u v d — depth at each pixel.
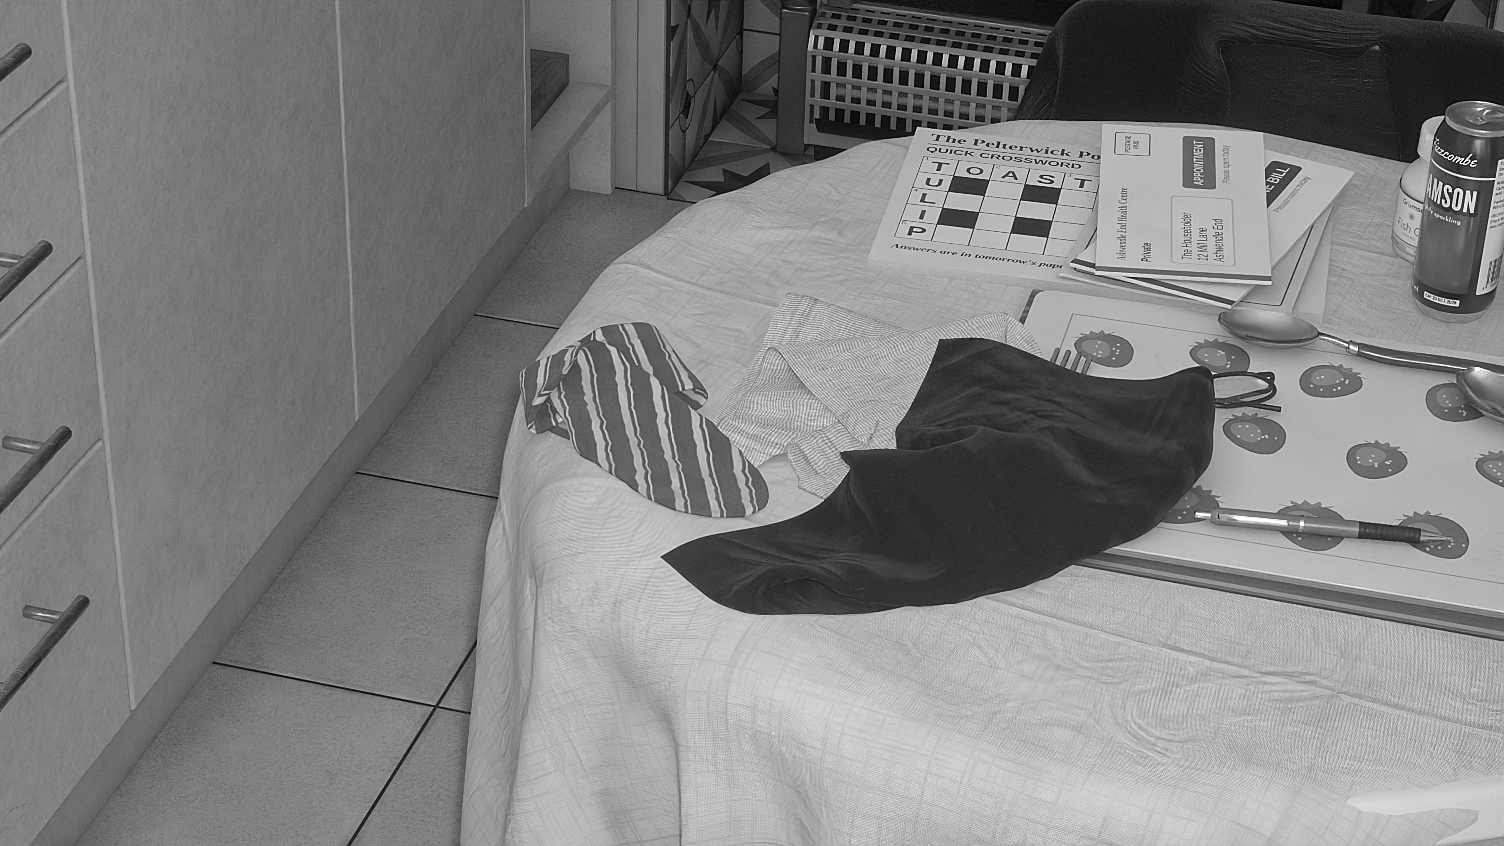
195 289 2.550
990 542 1.628
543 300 3.484
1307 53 2.287
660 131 3.674
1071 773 1.497
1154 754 1.508
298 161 2.724
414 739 2.774
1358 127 2.301
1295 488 1.715
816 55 3.739
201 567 2.662
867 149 2.084
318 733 2.776
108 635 2.496
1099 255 1.925
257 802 2.688
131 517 2.501
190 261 2.531
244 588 2.910
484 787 1.918
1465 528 1.684
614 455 1.708
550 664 1.675
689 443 1.734
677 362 1.792
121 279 2.407
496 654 1.859
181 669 2.793
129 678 2.556
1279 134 2.318
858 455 1.657
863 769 1.525
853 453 1.660
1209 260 1.920
